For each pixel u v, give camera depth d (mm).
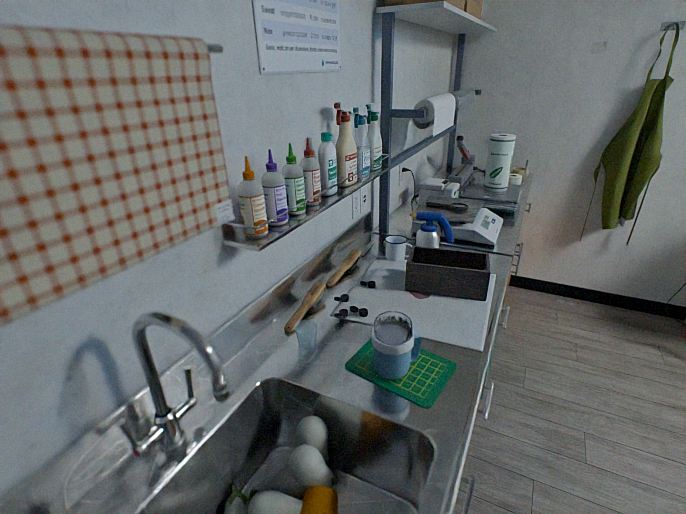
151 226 601
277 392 968
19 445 600
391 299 1252
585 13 2184
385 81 1489
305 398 934
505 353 2332
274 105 1005
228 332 979
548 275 2873
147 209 589
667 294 2571
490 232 1638
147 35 549
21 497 602
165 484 715
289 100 1059
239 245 902
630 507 1512
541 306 2771
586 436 1803
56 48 443
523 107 2507
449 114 1766
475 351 1018
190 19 736
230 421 860
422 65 2032
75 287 514
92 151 502
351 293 1291
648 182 2311
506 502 1541
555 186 2610
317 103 1188
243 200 880
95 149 505
